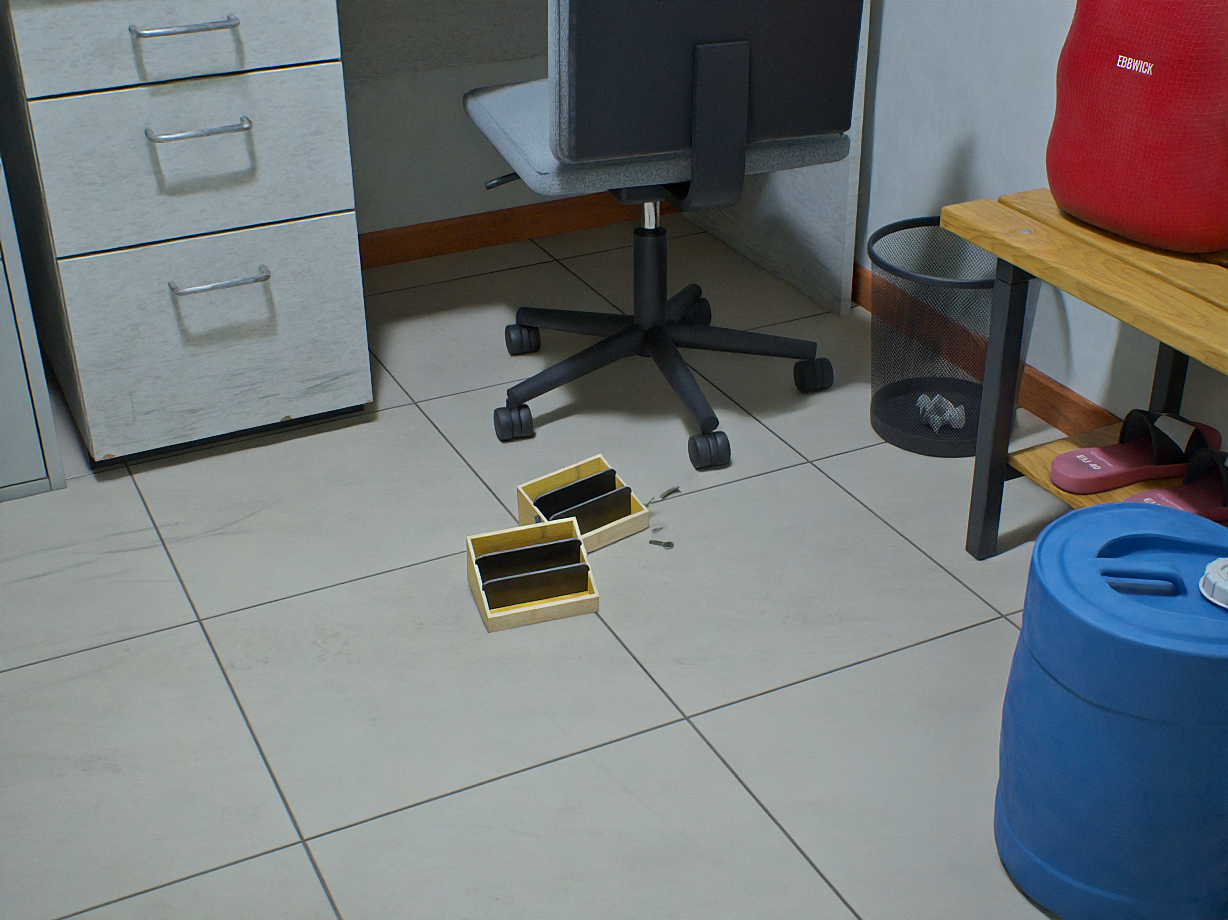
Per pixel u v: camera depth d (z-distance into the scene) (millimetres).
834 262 2794
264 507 2259
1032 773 1503
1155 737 1401
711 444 2320
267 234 2261
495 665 1924
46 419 2254
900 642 1958
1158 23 1762
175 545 2172
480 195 3093
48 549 2166
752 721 1825
